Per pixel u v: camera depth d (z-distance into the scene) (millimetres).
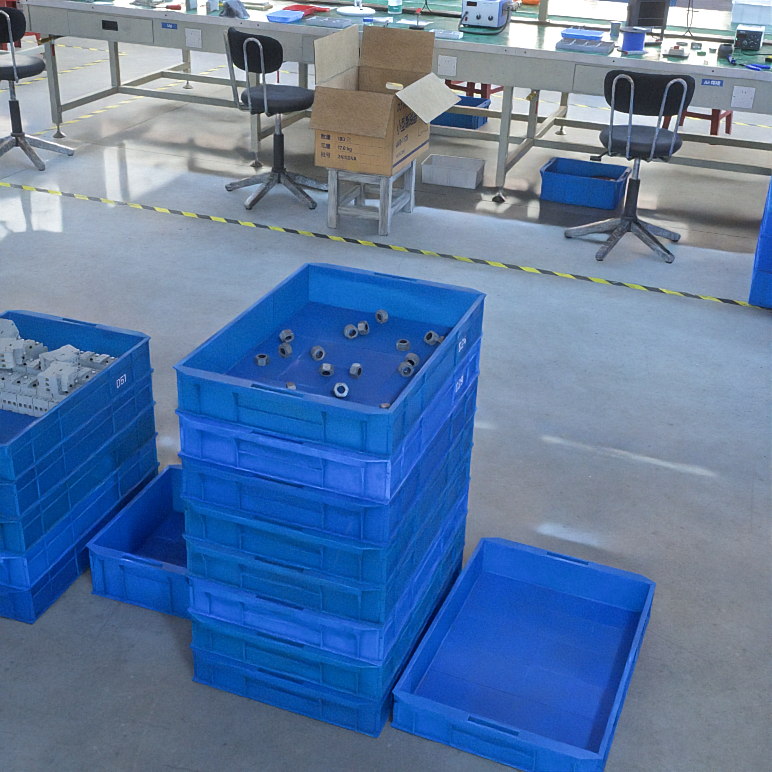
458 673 2320
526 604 2534
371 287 2377
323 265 2408
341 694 2128
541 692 2278
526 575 2601
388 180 4678
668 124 6512
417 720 2156
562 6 6031
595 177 5372
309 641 2118
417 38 4844
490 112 6271
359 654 2083
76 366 2547
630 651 2271
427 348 2250
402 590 2123
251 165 5686
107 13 5505
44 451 2351
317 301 2442
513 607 2523
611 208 5231
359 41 5108
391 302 2375
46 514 2403
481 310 2298
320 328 2320
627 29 4834
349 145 4610
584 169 5491
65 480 2437
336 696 2123
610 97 4393
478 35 5101
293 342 2253
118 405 2616
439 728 2142
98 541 2488
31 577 2393
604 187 5204
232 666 2190
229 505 2037
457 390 2251
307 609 2068
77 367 2550
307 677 2161
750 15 5670
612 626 2475
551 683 2303
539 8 5439
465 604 2526
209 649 2224
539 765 2081
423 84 4700
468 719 2102
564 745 2031
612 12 5895
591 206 5259
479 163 5600
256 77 5479
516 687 2288
